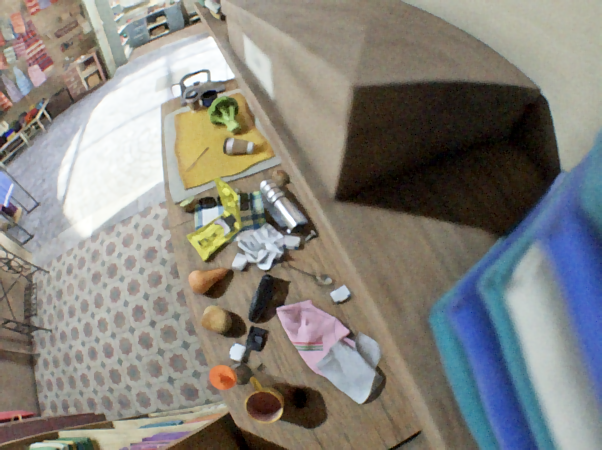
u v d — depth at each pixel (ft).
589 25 0.207
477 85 0.357
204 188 2.883
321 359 1.950
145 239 5.579
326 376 1.911
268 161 3.070
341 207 0.530
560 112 0.445
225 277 2.396
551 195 0.421
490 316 0.280
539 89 0.454
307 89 0.399
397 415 1.724
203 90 3.798
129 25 11.532
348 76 0.297
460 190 0.563
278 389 1.892
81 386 3.414
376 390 1.874
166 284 5.062
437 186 0.565
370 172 0.499
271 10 0.511
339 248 0.491
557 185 0.441
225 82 4.122
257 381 1.790
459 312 0.305
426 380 0.357
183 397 3.853
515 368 0.199
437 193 0.555
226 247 2.550
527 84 0.430
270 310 2.255
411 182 0.568
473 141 0.586
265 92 0.707
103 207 6.053
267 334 2.144
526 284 0.169
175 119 3.542
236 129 3.187
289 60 0.412
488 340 0.263
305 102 0.468
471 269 0.457
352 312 2.251
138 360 4.125
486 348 0.262
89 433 1.238
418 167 0.571
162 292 4.965
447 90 0.346
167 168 3.060
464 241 0.494
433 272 0.461
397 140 0.444
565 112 0.424
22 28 4.287
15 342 2.949
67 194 6.340
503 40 0.519
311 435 1.659
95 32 7.548
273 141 0.677
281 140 0.624
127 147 7.269
